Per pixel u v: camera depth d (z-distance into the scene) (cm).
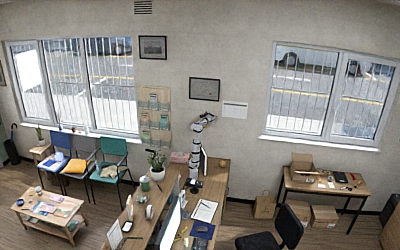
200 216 244.8
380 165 293.3
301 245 293.5
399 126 264.9
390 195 309.5
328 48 254.0
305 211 315.5
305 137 307.0
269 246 244.1
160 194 225.5
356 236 298.0
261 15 249.3
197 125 257.3
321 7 231.3
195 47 279.8
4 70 353.0
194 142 263.3
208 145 334.0
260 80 281.3
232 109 304.2
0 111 397.2
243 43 266.8
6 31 319.3
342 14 229.0
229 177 350.5
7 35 322.1
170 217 191.5
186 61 289.4
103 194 372.8
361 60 248.4
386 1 195.1
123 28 285.7
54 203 290.5
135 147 361.3
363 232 302.7
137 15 275.4
